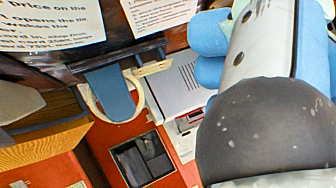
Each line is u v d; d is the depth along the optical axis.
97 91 0.379
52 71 0.359
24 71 0.338
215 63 0.089
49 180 3.225
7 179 3.114
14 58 0.304
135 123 4.781
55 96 0.929
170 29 0.405
